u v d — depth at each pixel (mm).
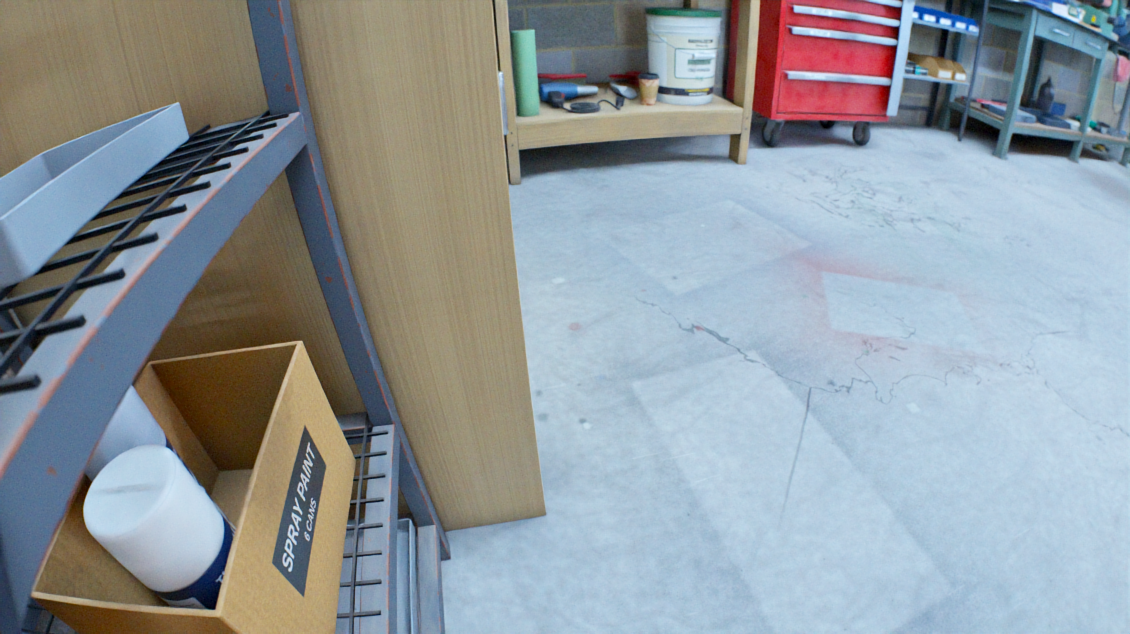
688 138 2252
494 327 533
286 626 261
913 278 1248
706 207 1621
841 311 1138
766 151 2106
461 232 465
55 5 249
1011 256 1347
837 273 1276
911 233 1468
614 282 1271
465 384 570
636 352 1053
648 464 822
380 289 480
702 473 800
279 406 323
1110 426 748
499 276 500
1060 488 664
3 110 275
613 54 2196
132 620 199
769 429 865
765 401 921
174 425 385
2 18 232
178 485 206
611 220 1557
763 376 975
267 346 376
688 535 710
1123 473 650
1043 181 2003
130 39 292
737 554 676
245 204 232
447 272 485
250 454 440
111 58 294
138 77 311
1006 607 527
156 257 151
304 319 480
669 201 1664
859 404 894
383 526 415
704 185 1776
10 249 127
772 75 1899
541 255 1396
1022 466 721
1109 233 1527
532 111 1745
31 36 254
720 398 935
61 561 216
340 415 525
